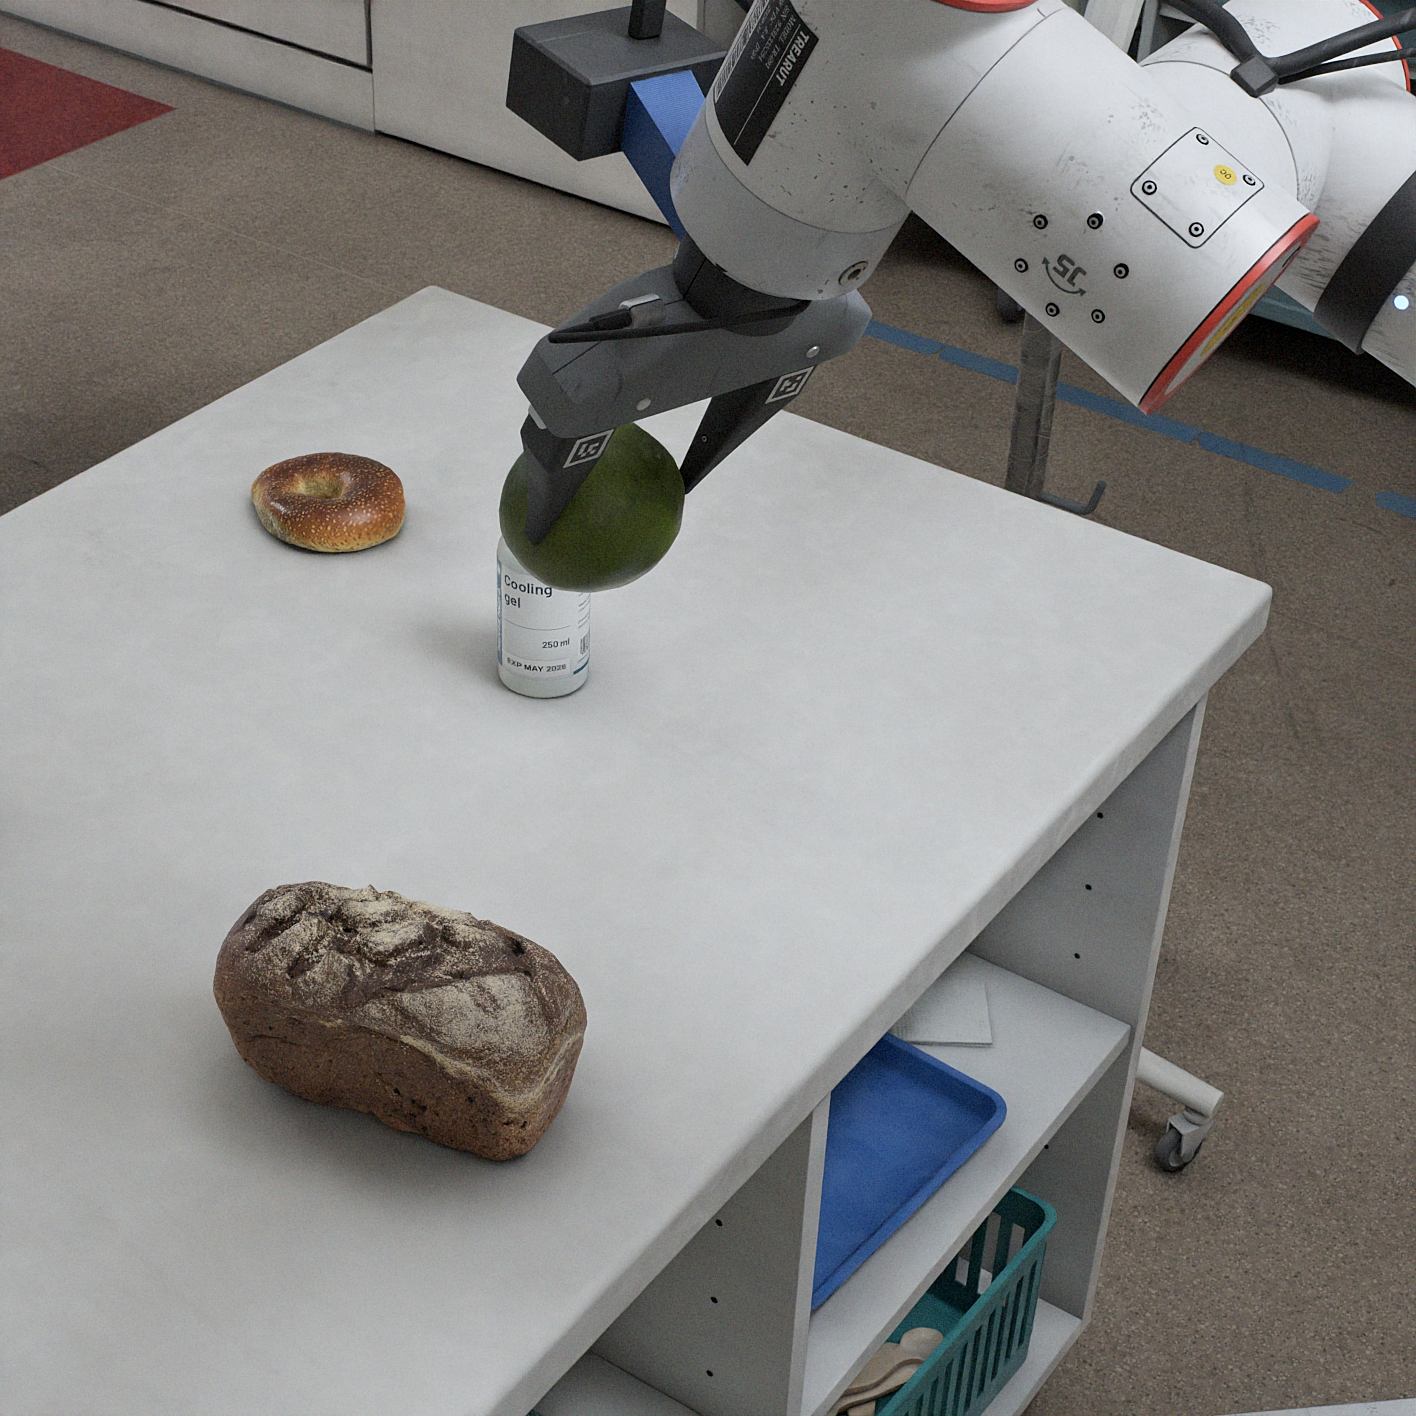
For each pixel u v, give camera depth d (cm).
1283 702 292.8
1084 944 181.5
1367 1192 229.4
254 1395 106.4
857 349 361.1
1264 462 338.9
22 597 155.2
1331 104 82.5
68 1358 107.6
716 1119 120.8
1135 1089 239.1
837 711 148.8
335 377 180.0
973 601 159.2
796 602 158.3
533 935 131.3
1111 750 146.9
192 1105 120.2
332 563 159.8
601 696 149.1
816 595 159.0
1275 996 250.8
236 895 132.9
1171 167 75.8
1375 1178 230.8
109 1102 120.1
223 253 378.4
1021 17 76.7
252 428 173.5
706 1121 120.7
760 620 156.4
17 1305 109.8
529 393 89.8
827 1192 167.5
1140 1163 231.2
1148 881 175.3
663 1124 120.4
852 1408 191.1
